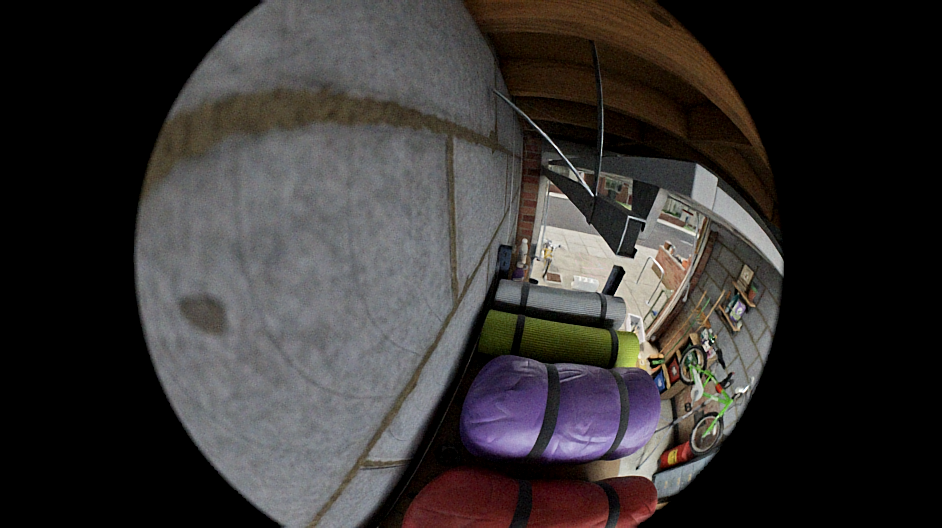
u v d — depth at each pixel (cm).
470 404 22.3
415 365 16.3
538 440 14.9
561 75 34.1
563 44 21.4
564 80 34.8
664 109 21.2
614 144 85.6
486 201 32.8
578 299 45.4
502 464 19.6
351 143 6.4
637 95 24.9
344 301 7.9
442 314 21.3
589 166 38.9
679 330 107.2
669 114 20.8
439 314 20.4
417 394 17.6
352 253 8.1
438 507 6.8
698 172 5.5
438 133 13.0
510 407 18.9
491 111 26.7
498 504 7.0
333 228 6.8
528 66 36.3
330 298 7.0
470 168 21.7
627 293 273.2
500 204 49.8
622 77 23.9
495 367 26.1
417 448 19.9
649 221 15.7
